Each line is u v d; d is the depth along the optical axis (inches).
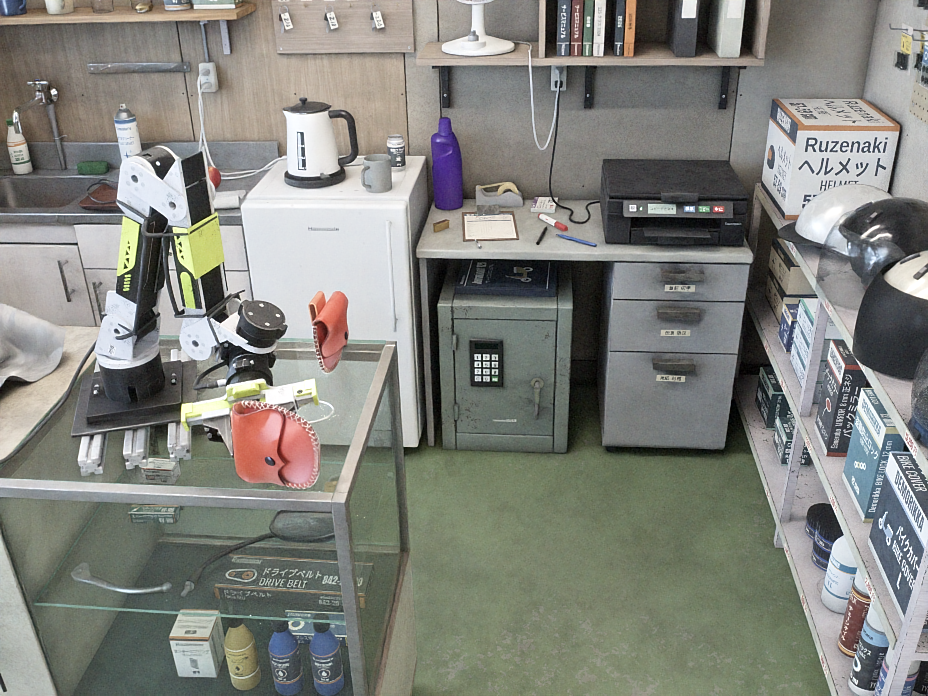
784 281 105.37
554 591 92.38
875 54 102.37
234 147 115.67
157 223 49.92
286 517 61.92
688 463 111.40
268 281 103.45
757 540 98.54
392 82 110.74
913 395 66.54
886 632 65.05
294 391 49.36
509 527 101.44
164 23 109.58
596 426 119.10
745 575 93.76
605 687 81.41
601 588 92.61
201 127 110.77
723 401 107.71
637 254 99.80
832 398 81.85
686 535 99.57
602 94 109.24
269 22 108.55
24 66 113.53
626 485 107.78
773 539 98.61
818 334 85.05
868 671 73.74
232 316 51.28
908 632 61.63
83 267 106.95
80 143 117.16
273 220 99.83
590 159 113.15
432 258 109.09
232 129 115.26
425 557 97.32
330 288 103.19
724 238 100.26
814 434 86.57
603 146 112.23
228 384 50.06
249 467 45.89
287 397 48.47
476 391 110.63
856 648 78.23
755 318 108.75
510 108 111.00
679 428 110.01
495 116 111.63
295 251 101.38
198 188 48.12
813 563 89.98
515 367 108.58
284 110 101.82
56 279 107.65
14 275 107.88
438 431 118.81
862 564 70.46
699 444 110.85
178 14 101.15
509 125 112.01
